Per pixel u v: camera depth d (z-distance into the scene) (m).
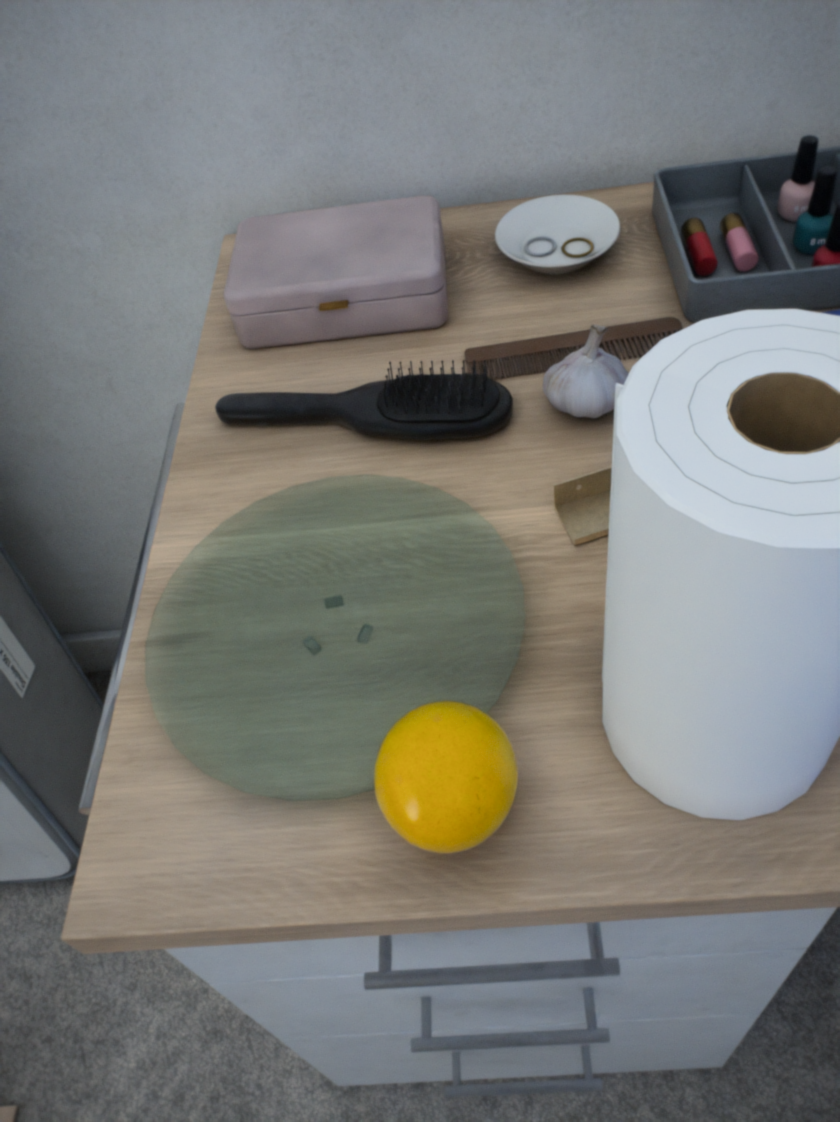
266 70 0.773
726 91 0.797
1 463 1.132
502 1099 1.046
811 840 0.450
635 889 0.446
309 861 0.474
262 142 0.822
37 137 0.813
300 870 0.472
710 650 0.348
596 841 0.463
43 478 1.155
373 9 0.738
